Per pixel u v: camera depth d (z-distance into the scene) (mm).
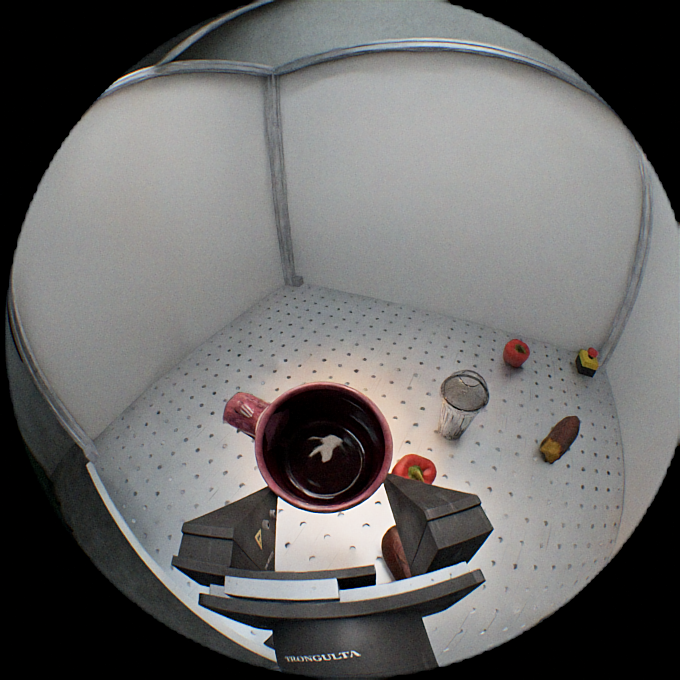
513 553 306
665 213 214
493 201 652
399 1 343
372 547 366
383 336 854
